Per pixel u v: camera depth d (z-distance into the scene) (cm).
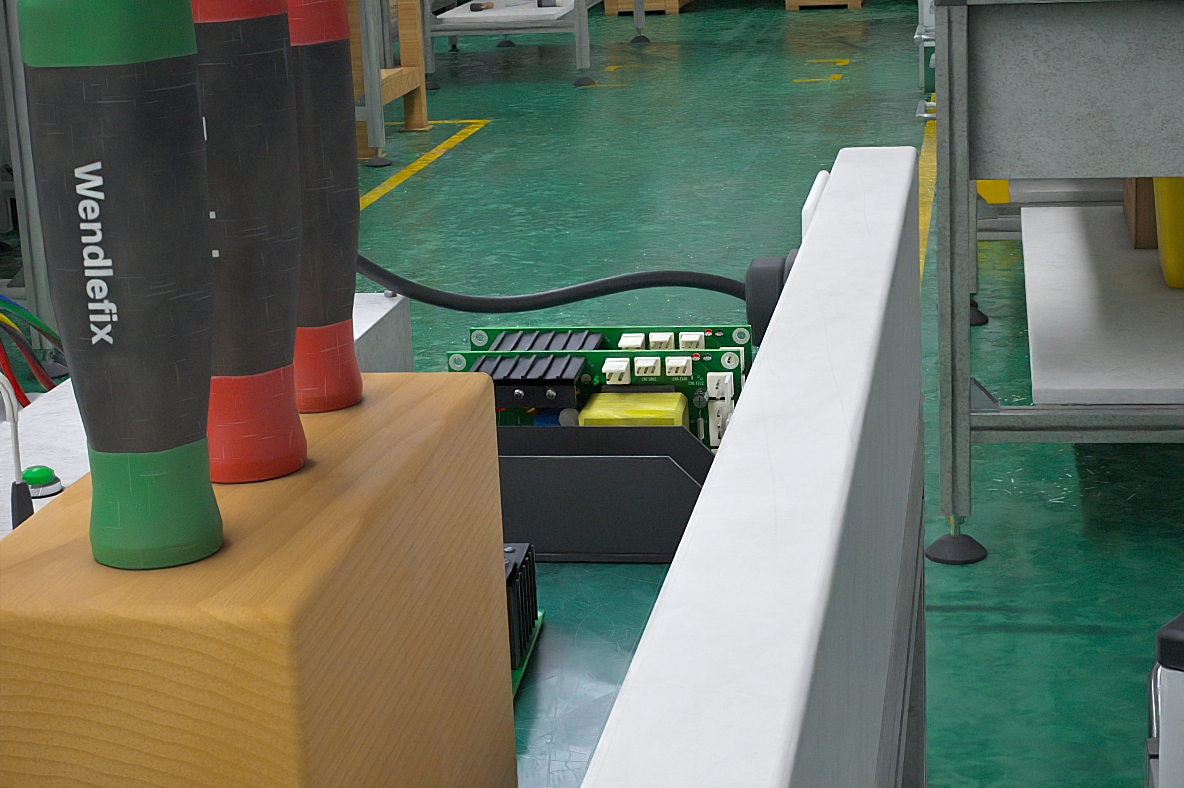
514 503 74.3
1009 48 288.2
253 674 37.8
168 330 38.8
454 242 534.3
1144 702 252.1
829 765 41.1
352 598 40.9
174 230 38.5
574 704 62.9
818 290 65.7
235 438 44.5
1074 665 263.6
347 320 49.7
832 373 56.4
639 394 78.7
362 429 48.1
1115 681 258.3
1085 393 297.0
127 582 39.2
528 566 66.3
